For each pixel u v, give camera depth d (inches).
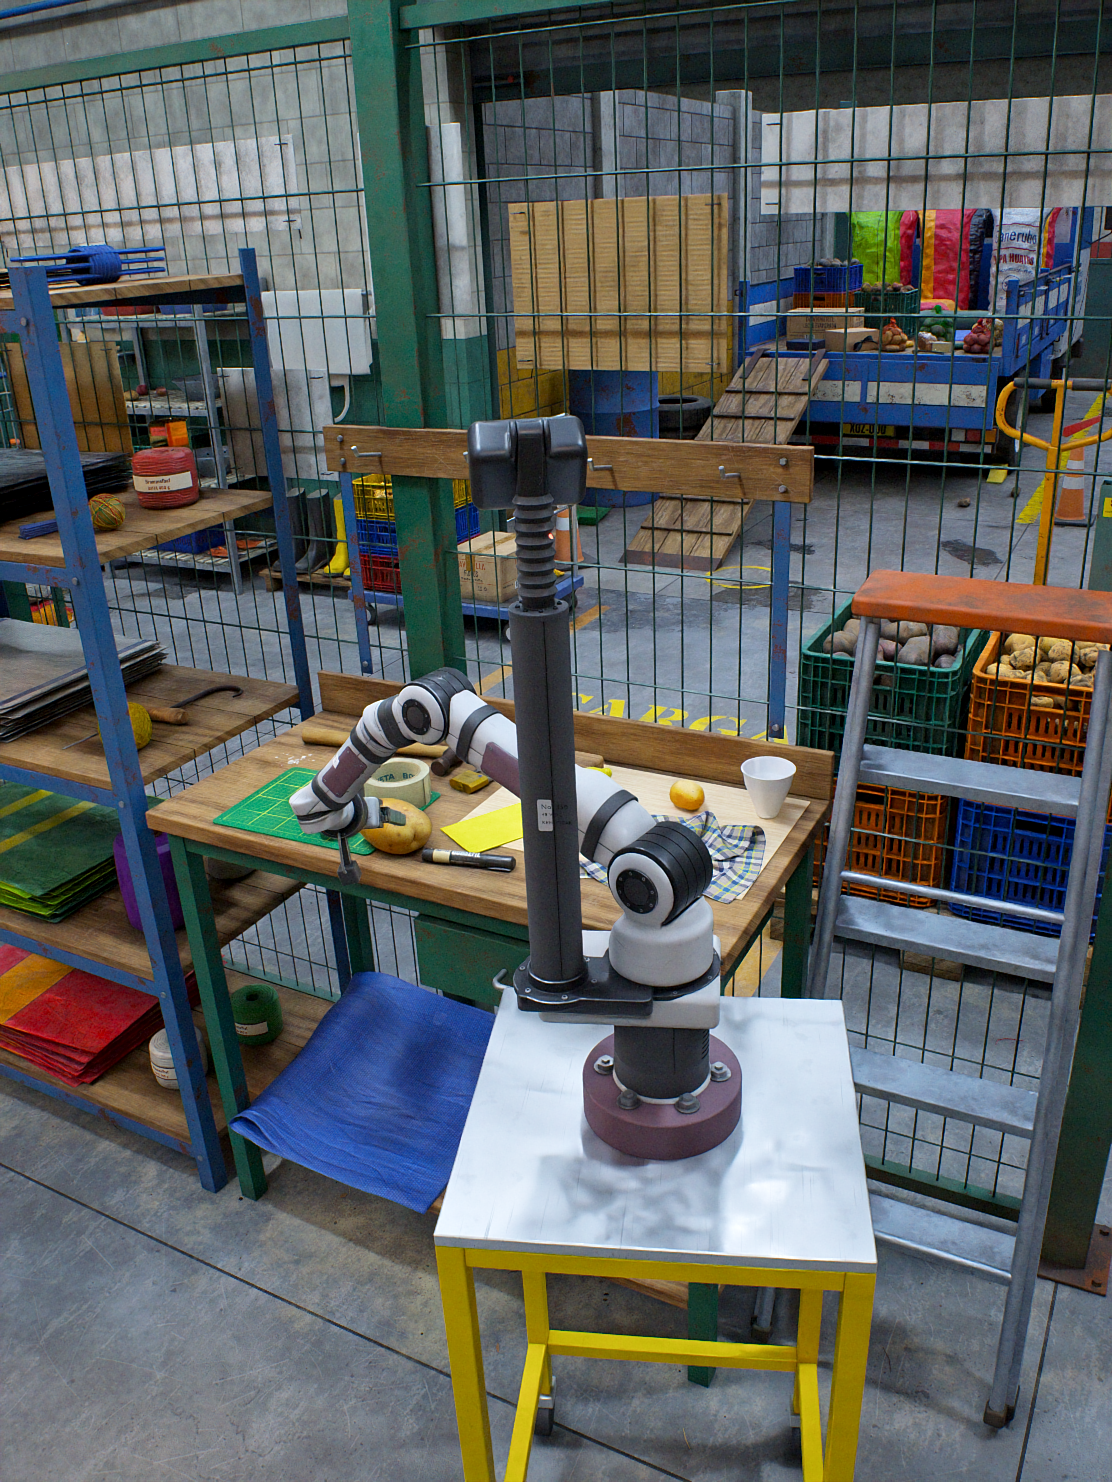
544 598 39.85
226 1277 82.35
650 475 71.99
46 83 83.55
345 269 221.40
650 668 189.72
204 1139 87.69
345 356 221.55
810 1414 62.40
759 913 63.05
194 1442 70.65
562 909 44.25
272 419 82.64
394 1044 92.67
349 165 212.79
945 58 170.55
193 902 78.41
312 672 194.65
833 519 273.75
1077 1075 74.01
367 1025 93.02
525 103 263.69
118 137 234.11
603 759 76.01
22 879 90.02
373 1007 94.20
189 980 103.32
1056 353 372.42
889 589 65.90
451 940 67.90
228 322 238.67
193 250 235.99
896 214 348.98
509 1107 50.75
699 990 45.77
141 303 84.40
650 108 318.88
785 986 78.30
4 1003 99.92
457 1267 44.98
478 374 221.18
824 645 109.31
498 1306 79.36
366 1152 83.38
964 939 67.85
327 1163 82.51
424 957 69.49
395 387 78.42
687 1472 67.85
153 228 85.07
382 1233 85.65
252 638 212.17
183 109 224.55
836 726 109.22
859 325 303.33
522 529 38.95
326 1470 68.78
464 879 66.65
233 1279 82.17
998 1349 67.96
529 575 39.58
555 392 296.50
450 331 216.11
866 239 351.66
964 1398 71.25
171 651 207.61
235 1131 85.43
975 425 277.15
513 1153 48.20
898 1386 72.31
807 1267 42.78
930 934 68.50
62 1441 70.81
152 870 79.01
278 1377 74.77
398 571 209.09
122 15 222.87
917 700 104.63
